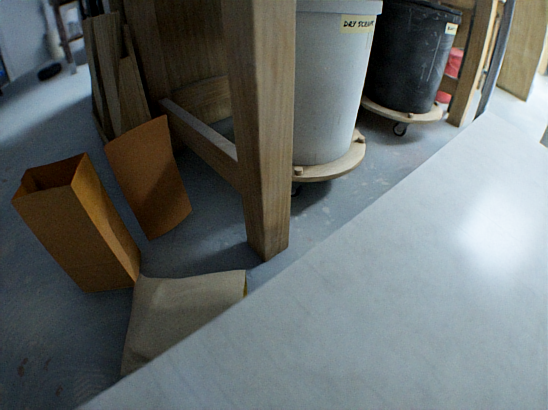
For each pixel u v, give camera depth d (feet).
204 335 1.067
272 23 1.005
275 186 1.703
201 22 2.704
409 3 2.177
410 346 0.998
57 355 1.641
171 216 2.385
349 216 2.503
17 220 2.621
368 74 3.296
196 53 2.934
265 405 0.886
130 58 1.851
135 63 1.905
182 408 0.873
